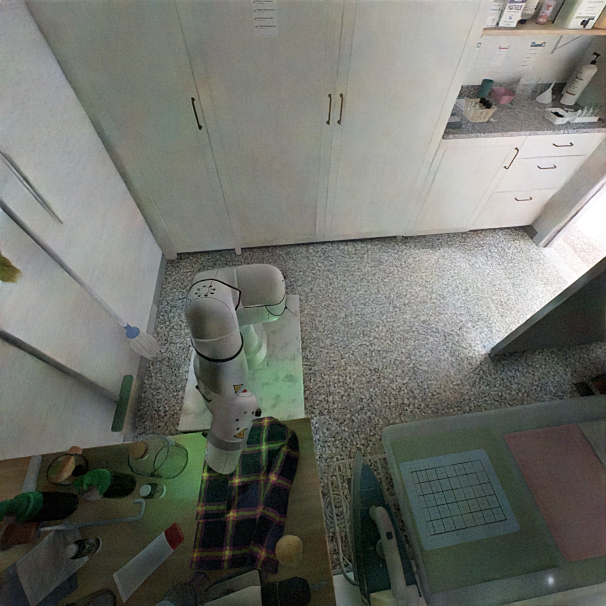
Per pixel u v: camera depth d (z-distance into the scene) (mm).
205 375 491
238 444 549
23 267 999
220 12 1201
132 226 1808
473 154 1899
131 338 1504
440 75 1500
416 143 1783
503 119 1887
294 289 2171
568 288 1359
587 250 2499
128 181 1751
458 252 2444
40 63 1175
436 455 753
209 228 2088
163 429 1586
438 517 676
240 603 411
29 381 978
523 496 706
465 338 1965
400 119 1653
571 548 635
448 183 2058
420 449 760
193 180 1777
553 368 1854
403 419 1649
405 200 2128
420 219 2303
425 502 692
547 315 1500
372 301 2125
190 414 827
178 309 2041
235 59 1332
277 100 1490
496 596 604
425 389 1753
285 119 1569
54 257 1040
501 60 1970
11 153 998
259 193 1914
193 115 1493
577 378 1819
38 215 1087
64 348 1148
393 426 794
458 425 799
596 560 641
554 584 617
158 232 2085
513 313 2095
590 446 765
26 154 1060
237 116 1525
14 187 996
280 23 1254
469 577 619
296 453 691
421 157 1864
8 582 560
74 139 1338
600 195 2079
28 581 556
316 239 2323
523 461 733
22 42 1094
